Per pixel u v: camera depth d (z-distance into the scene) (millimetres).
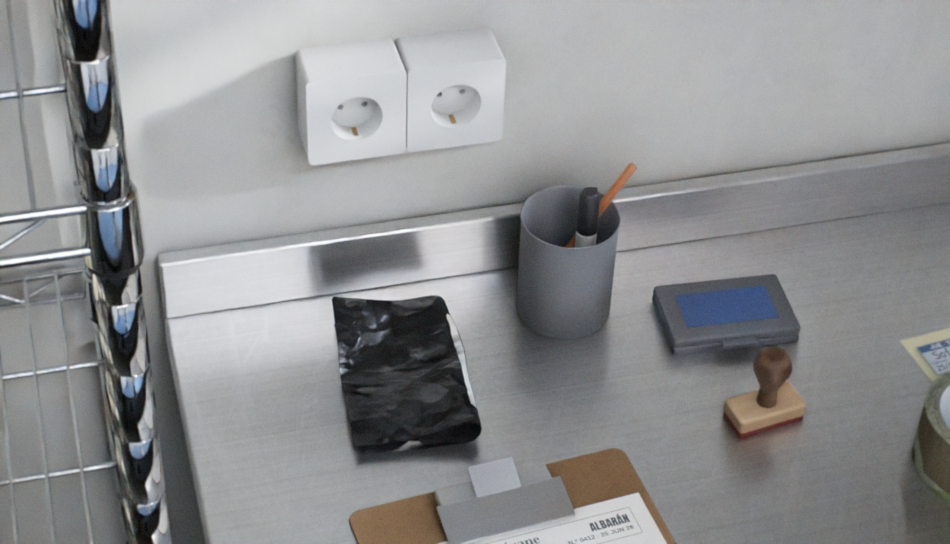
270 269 1519
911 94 1608
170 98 1409
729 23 1504
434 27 1431
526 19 1449
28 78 1365
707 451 1433
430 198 1541
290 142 1466
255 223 1509
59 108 1389
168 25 1367
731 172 1612
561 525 1365
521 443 1432
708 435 1446
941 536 1374
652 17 1480
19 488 1633
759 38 1523
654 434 1445
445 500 1368
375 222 1542
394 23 1419
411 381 1458
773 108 1577
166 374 1591
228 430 1431
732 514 1384
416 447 1422
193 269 1498
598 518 1371
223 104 1425
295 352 1501
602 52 1489
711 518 1380
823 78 1569
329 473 1401
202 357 1492
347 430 1436
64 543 1693
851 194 1640
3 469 1613
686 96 1542
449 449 1425
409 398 1440
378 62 1401
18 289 1489
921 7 1547
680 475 1412
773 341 1525
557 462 1413
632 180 1587
